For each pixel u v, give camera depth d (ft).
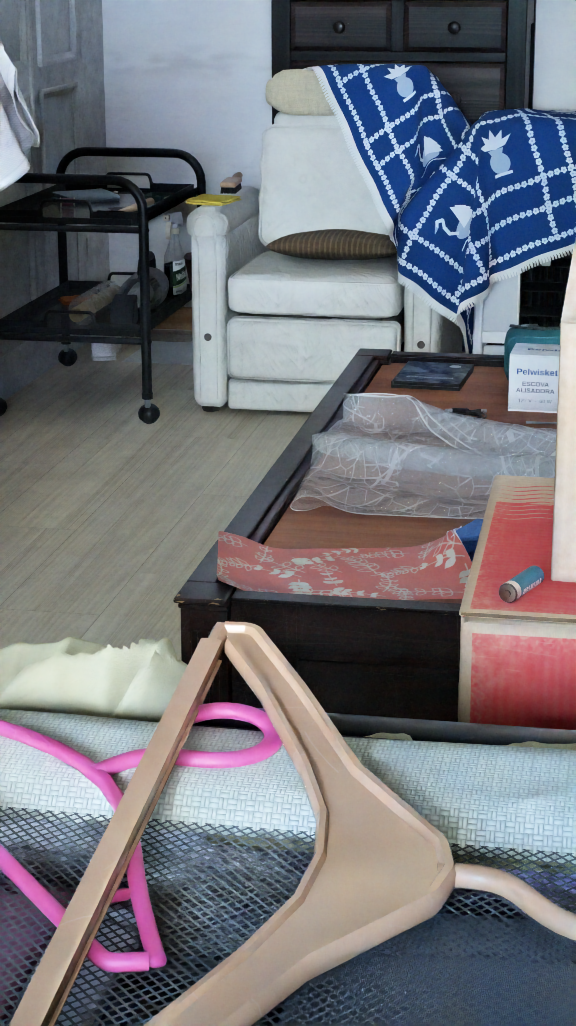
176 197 16.529
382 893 2.587
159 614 11.321
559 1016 2.406
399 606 8.166
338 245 15.921
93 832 3.162
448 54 17.103
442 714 8.262
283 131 16.651
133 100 19.088
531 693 4.438
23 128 9.470
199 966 3.207
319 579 8.687
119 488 13.931
